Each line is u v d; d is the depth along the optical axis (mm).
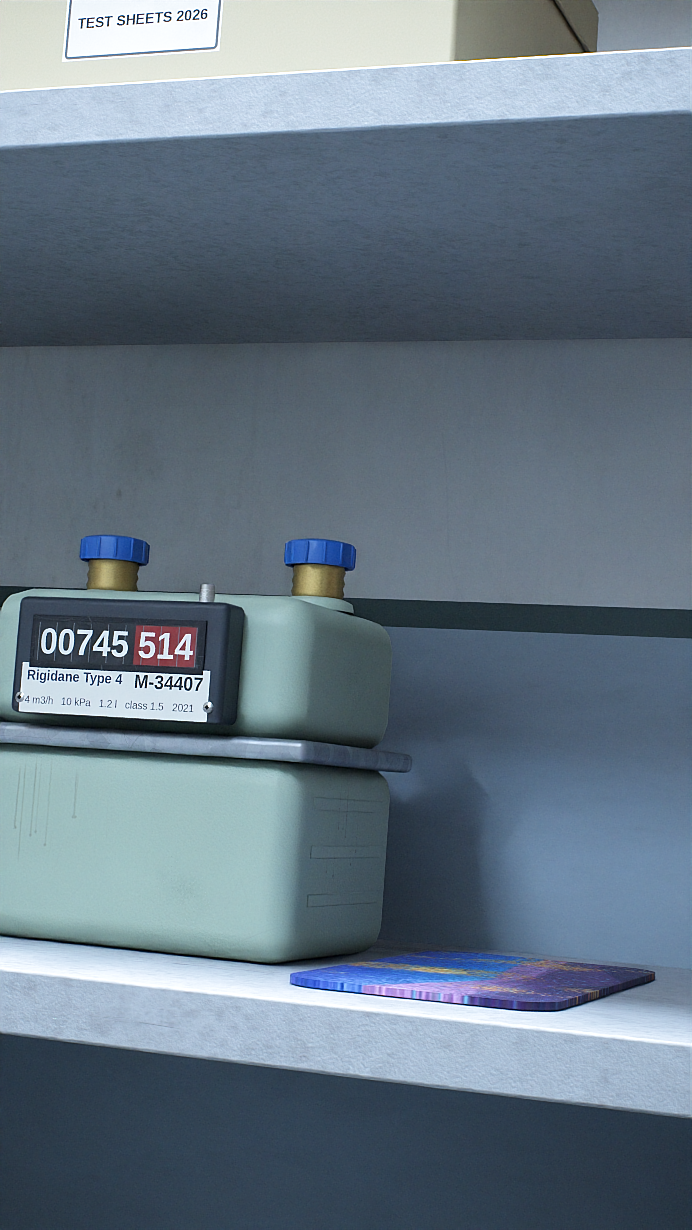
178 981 897
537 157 910
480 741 1267
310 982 907
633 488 1252
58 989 893
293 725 1020
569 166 919
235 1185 1290
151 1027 875
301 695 1021
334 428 1326
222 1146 1296
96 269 1167
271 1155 1284
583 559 1258
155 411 1373
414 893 1271
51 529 1391
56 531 1389
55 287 1218
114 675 1027
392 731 1288
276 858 1006
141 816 1035
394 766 1117
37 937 1063
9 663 1078
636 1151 1205
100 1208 1321
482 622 1276
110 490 1378
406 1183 1251
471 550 1284
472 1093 1243
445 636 1283
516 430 1282
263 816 1010
